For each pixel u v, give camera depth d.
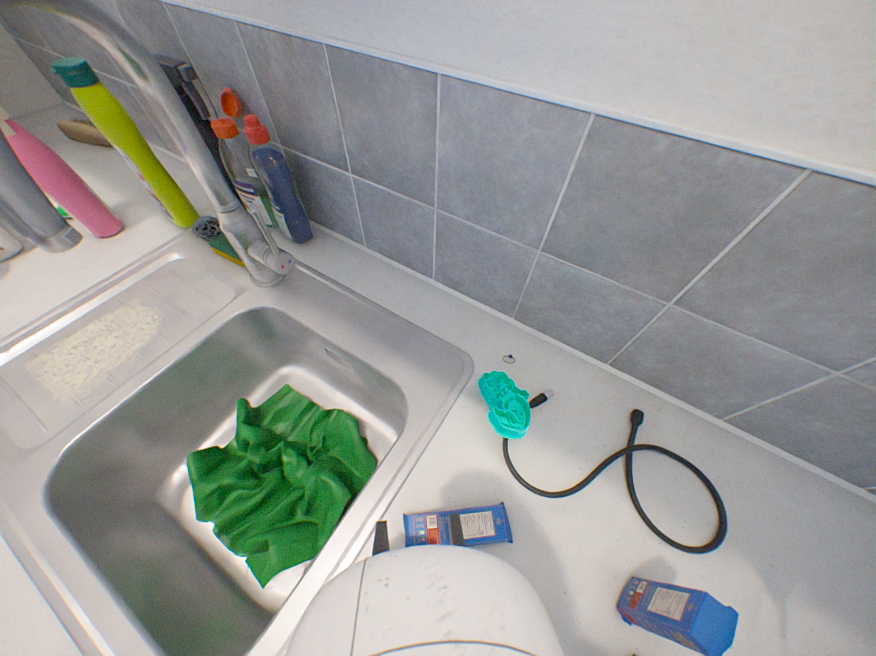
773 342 0.307
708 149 0.235
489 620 0.073
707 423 0.415
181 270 0.556
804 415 0.343
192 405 0.504
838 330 0.271
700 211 0.265
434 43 0.292
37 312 0.493
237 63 0.435
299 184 0.559
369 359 0.456
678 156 0.247
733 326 0.317
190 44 0.460
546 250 0.375
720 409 0.400
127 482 0.454
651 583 0.286
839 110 0.195
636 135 0.252
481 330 0.491
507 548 0.334
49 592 0.304
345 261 0.570
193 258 0.569
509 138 0.308
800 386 0.324
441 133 0.343
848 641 0.298
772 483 0.375
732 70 0.207
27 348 0.462
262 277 0.518
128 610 0.301
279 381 0.617
